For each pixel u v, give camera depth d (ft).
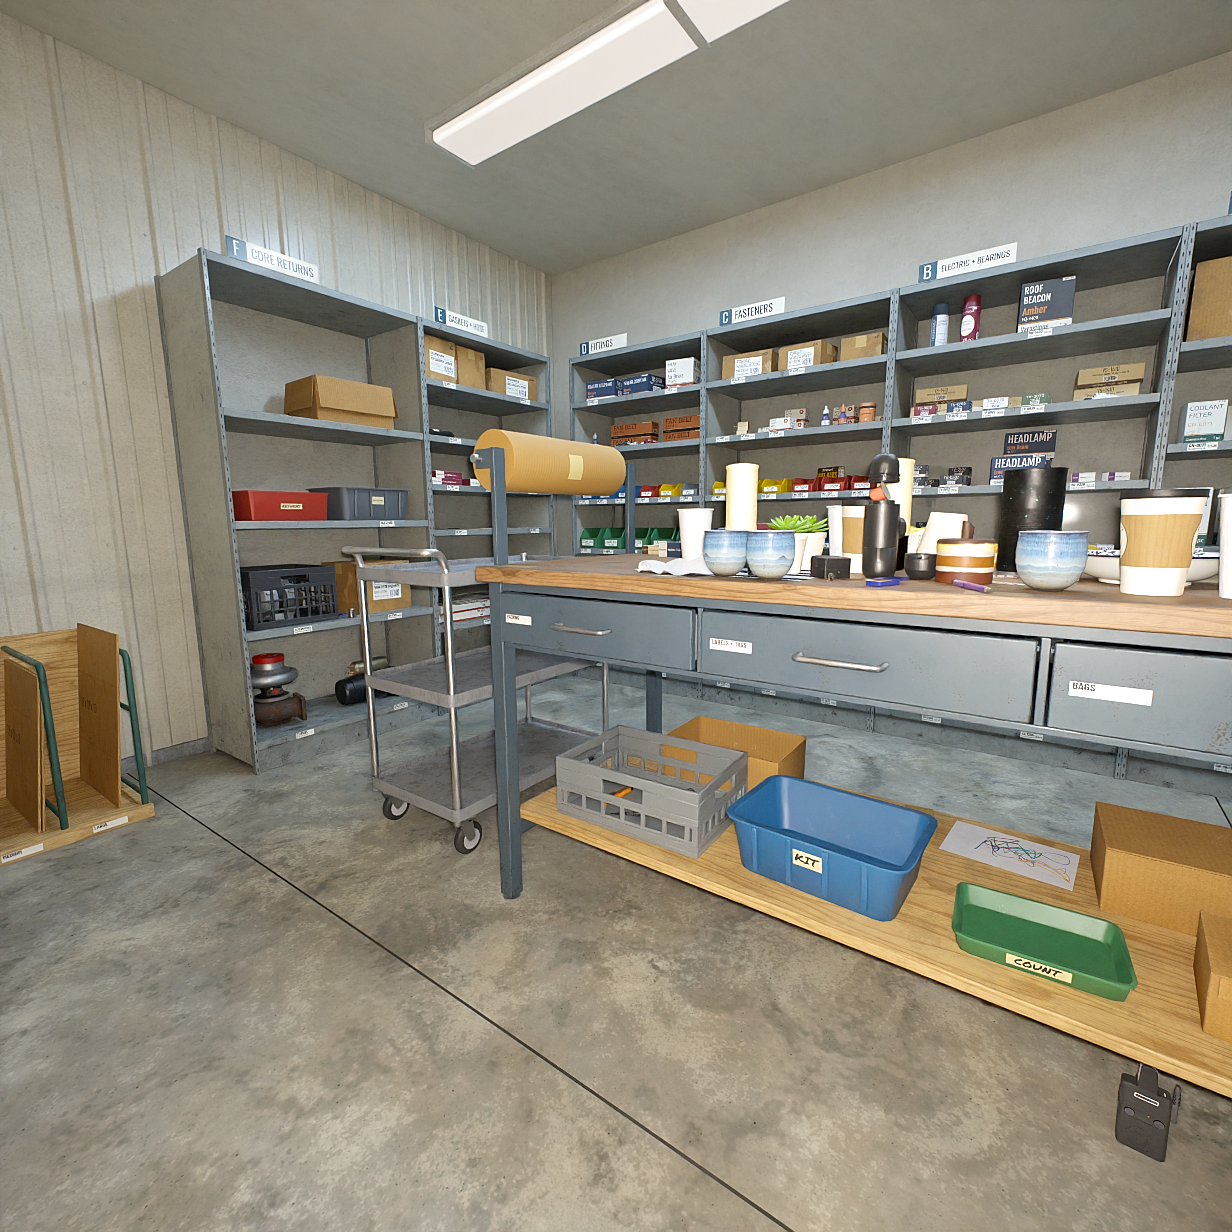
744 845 4.402
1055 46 7.348
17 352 7.107
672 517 12.745
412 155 9.333
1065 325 7.506
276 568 9.226
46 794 7.258
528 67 7.421
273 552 9.407
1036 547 2.956
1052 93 8.149
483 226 11.562
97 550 7.810
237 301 8.552
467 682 6.381
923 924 3.852
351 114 8.405
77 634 7.556
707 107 8.304
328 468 9.997
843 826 4.730
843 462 10.597
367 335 10.111
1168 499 2.701
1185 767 7.395
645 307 12.592
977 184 9.085
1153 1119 3.174
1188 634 2.486
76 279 7.462
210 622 8.378
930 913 3.958
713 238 11.555
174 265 8.239
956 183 9.233
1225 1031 3.002
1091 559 3.304
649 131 8.796
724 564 3.809
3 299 6.987
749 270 11.229
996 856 4.615
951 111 8.462
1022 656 2.852
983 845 4.770
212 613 8.301
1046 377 8.819
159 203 8.061
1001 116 8.587
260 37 7.096
